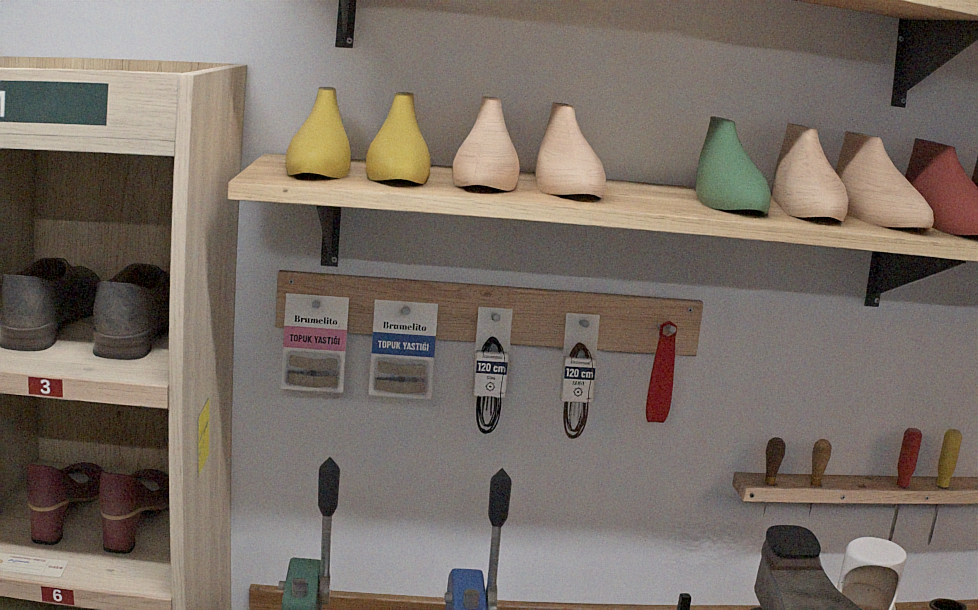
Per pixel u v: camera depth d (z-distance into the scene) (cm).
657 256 156.2
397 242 153.9
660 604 169.4
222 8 145.1
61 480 132.3
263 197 121.2
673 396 161.3
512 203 122.8
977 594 173.2
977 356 162.7
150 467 158.8
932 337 161.5
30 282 122.2
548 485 163.5
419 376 151.1
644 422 162.0
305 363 149.4
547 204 123.2
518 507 164.1
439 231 153.8
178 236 113.7
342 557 164.6
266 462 160.4
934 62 139.9
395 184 128.6
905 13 138.0
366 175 134.5
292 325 149.2
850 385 162.5
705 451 163.6
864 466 165.8
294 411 158.8
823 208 127.5
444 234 154.0
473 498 163.4
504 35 148.0
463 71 148.9
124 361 123.9
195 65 145.8
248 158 150.1
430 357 150.8
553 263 155.7
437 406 159.7
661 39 149.1
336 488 133.7
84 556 130.3
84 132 110.8
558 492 163.8
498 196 125.9
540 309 155.2
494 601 135.8
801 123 152.8
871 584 142.1
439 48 148.0
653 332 156.8
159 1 144.3
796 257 157.3
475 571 141.4
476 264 155.2
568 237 155.0
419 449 161.1
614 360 159.5
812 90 151.7
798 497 158.9
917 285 159.4
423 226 153.6
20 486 147.4
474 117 150.4
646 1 147.8
